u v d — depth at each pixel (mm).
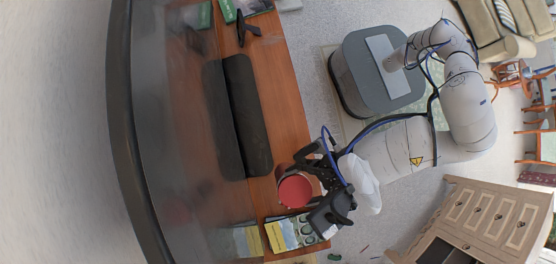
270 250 716
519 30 815
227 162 453
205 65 434
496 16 886
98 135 364
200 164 285
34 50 174
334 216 200
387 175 249
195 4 415
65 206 221
